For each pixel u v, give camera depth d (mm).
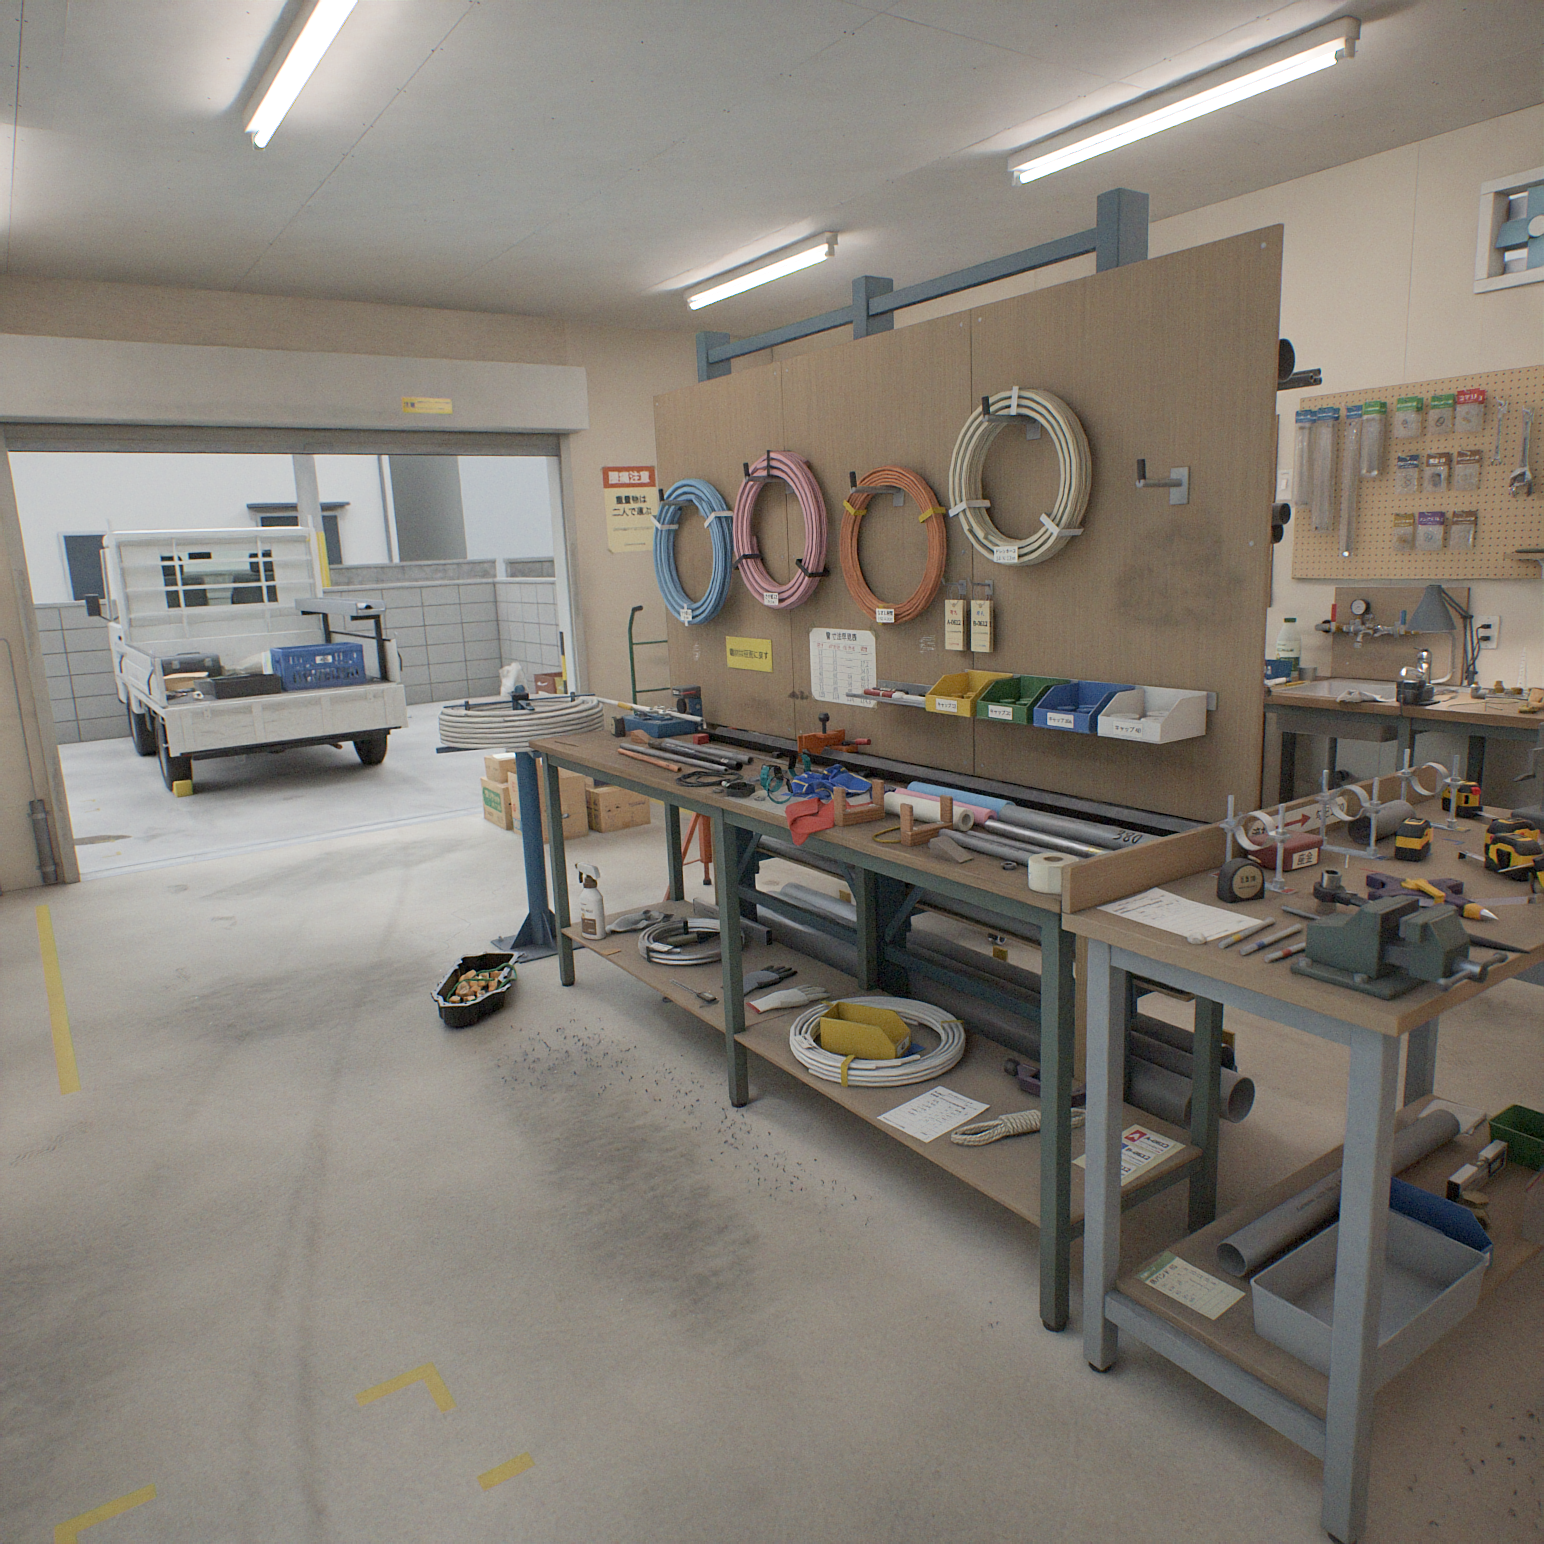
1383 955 1505
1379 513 4293
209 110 3298
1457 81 3485
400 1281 2339
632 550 6977
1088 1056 1903
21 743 5329
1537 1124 2326
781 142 3762
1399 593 4266
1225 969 1619
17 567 5174
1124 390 2285
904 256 5346
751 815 2662
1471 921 1740
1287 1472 1775
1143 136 3853
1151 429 2247
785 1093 3070
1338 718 3985
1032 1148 2345
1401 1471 1767
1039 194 4461
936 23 2941
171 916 4877
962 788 2639
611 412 6778
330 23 2614
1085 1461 1812
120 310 5230
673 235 4820
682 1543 1694
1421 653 4142
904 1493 1766
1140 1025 3020
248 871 5547
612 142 3695
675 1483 1804
